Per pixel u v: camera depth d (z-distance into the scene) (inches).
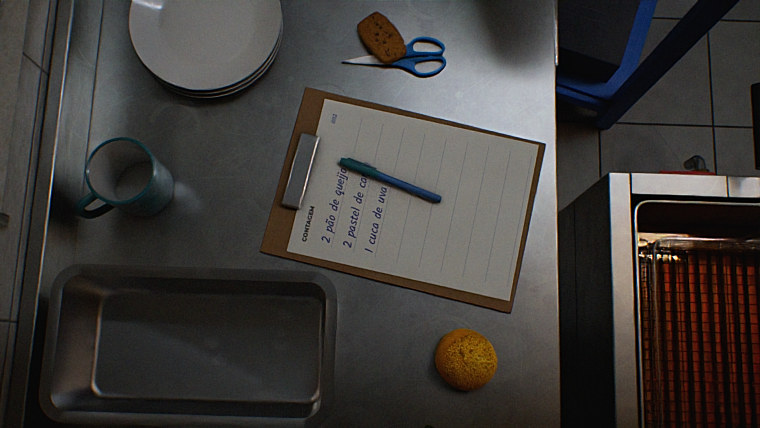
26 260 33.84
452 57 39.27
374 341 36.37
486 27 39.62
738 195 37.97
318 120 38.36
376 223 37.30
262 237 37.31
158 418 31.77
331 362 32.29
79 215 34.74
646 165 74.97
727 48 77.50
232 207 37.59
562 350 46.09
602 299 38.32
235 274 32.99
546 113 38.72
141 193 33.85
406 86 38.93
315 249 37.01
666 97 76.39
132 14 38.03
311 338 36.21
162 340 36.12
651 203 38.27
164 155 38.08
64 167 35.39
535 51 39.38
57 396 32.42
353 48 39.31
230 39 38.27
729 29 77.92
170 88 37.96
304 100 38.56
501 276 36.84
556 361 36.27
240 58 37.96
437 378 36.06
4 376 32.16
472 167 37.91
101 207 36.29
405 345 36.35
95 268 32.98
